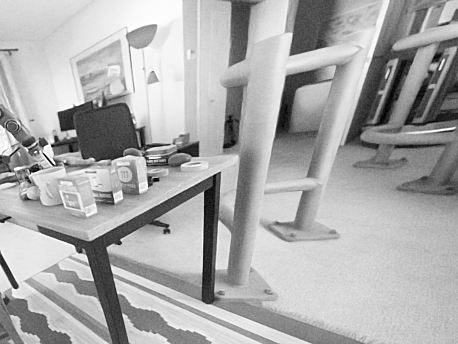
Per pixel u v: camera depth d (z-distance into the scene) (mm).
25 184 885
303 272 1118
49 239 2062
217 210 814
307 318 903
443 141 1423
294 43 4058
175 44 2453
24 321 1197
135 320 1059
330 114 1062
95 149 1803
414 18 2014
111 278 567
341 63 969
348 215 1465
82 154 1765
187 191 678
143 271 1370
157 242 1642
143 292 1211
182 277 1257
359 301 923
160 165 795
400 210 1402
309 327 865
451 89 2344
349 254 1162
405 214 1358
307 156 2678
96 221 472
